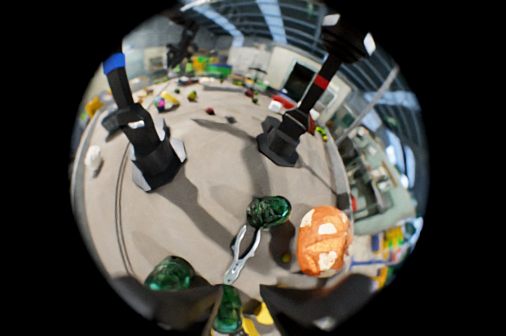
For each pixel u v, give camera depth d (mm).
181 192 203
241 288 113
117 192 105
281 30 1696
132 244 76
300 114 248
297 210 267
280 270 155
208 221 189
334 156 536
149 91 400
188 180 225
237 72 4286
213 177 252
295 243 206
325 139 696
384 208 385
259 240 195
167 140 199
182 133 302
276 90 969
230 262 149
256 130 433
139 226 112
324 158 521
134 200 135
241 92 760
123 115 64
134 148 131
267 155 344
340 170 427
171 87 591
